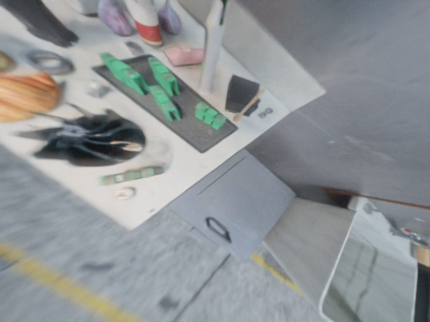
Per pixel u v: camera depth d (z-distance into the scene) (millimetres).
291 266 370
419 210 338
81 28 203
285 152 529
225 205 427
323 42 203
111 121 161
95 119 159
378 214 430
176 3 289
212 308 885
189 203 396
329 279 298
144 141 192
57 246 707
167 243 885
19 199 700
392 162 284
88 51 199
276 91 315
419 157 244
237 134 260
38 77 149
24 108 144
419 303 423
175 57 224
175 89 223
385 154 280
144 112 206
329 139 341
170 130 203
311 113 314
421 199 310
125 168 179
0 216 663
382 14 153
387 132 245
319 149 393
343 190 482
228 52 309
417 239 373
